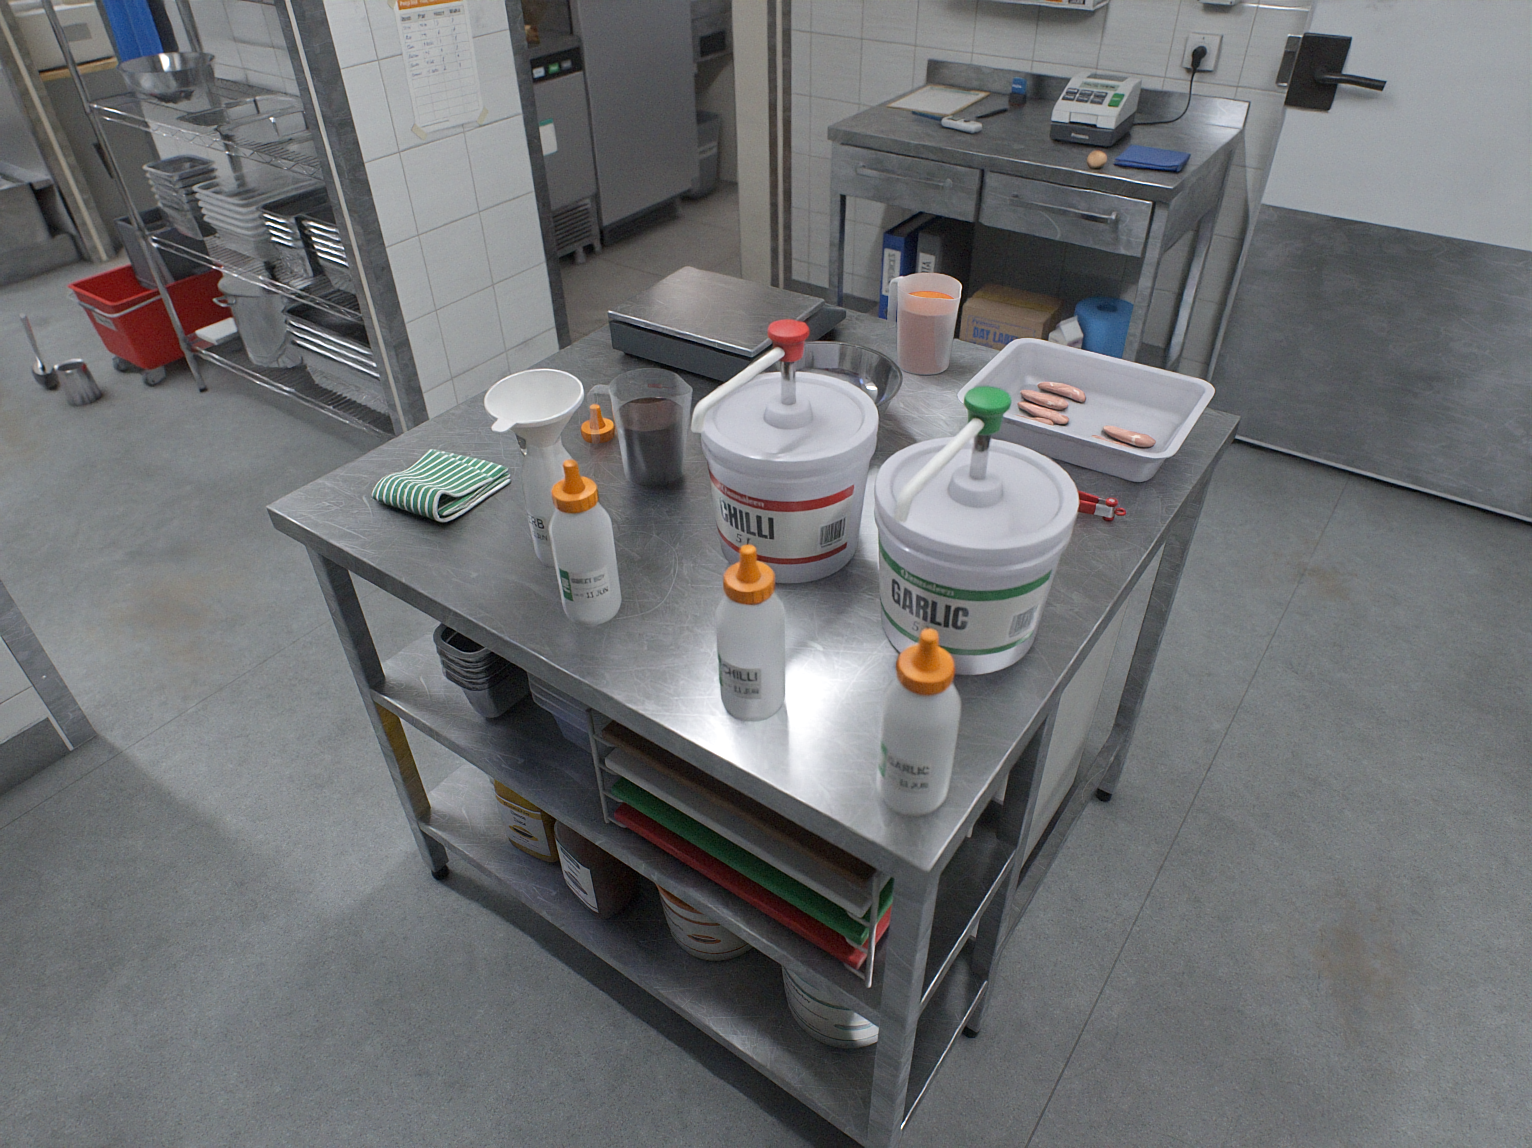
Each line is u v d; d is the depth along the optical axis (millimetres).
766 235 3973
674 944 1664
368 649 1627
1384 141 2570
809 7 3382
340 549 1360
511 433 1584
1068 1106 1647
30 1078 1708
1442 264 2632
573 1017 1777
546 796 1478
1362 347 2845
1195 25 2760
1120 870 1994
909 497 940
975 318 3160
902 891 1039
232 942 1901
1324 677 2402
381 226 2452
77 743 2286
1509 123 2408
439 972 1847
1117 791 2147
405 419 2754
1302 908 1923
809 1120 1636
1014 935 1888
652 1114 1647
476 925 1921
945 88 3185
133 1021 1783
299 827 2106
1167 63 2847
